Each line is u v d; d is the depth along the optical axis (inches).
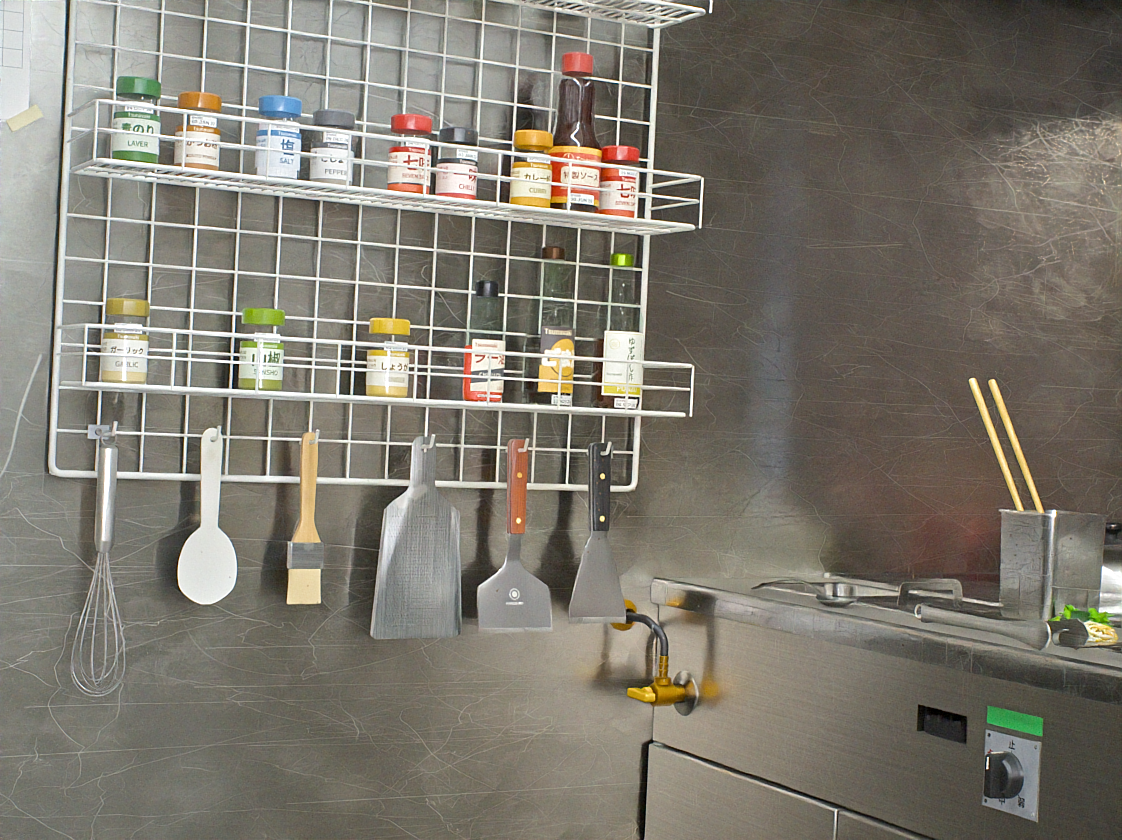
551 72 90.86
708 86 96.05
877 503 102.34
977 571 106.09
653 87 93.75
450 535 87.46
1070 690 68.15
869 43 101.19
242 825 84.54
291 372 85.11
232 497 83.87
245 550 84.25
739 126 97.08
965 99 104.69
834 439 100.74
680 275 95.51
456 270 89.15
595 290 93.02
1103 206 110.22
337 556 86.49
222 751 83.97
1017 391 107.23
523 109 90.71
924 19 103.05
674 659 93.79
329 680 86.46
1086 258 109.65
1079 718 68.43
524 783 91.77
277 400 84.81
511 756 91.37
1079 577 80.16
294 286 85.07
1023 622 72.01
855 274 101.14
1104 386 110.67
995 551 106.73
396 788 88.32
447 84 88.64
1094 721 67.75
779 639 85.68
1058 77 108.15
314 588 83.73
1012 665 70.95
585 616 90.55
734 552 97.66
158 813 82.57
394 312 87.15
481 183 89.68
